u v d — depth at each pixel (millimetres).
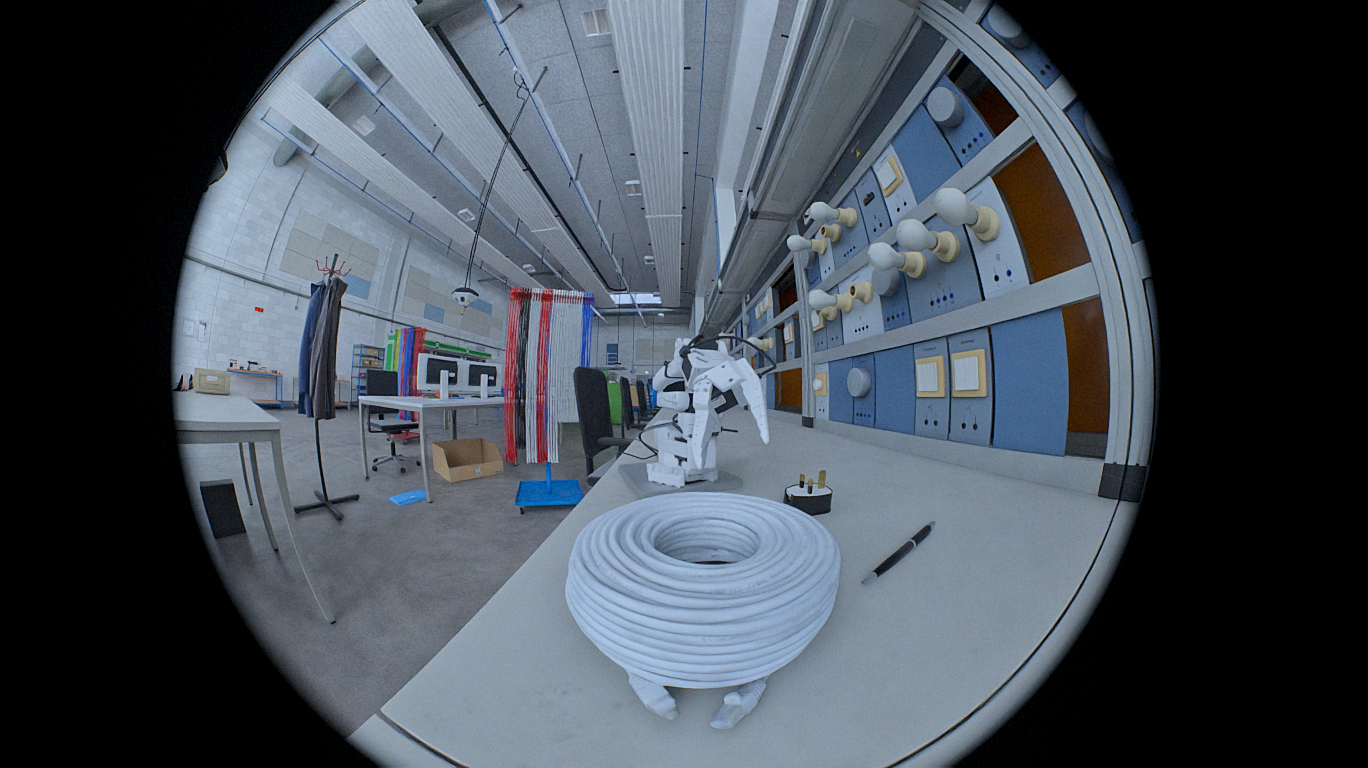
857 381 675
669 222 7897
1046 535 67
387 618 446
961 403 345
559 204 7997
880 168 483
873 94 388
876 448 564
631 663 84
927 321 432
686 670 76
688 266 13192
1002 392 251
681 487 372
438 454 2174
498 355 14654
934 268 399
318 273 3907
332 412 1023
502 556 1152
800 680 75
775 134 722
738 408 2289
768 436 249
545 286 15418
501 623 111
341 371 5157
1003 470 223
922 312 451
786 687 72
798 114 547
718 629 80
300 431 2005
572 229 9623
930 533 170
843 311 789
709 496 222
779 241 1281
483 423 6042
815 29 293
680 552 199
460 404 2033
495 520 1543
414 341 3267
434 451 2242
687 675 76
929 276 417
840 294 799
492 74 2971
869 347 650
